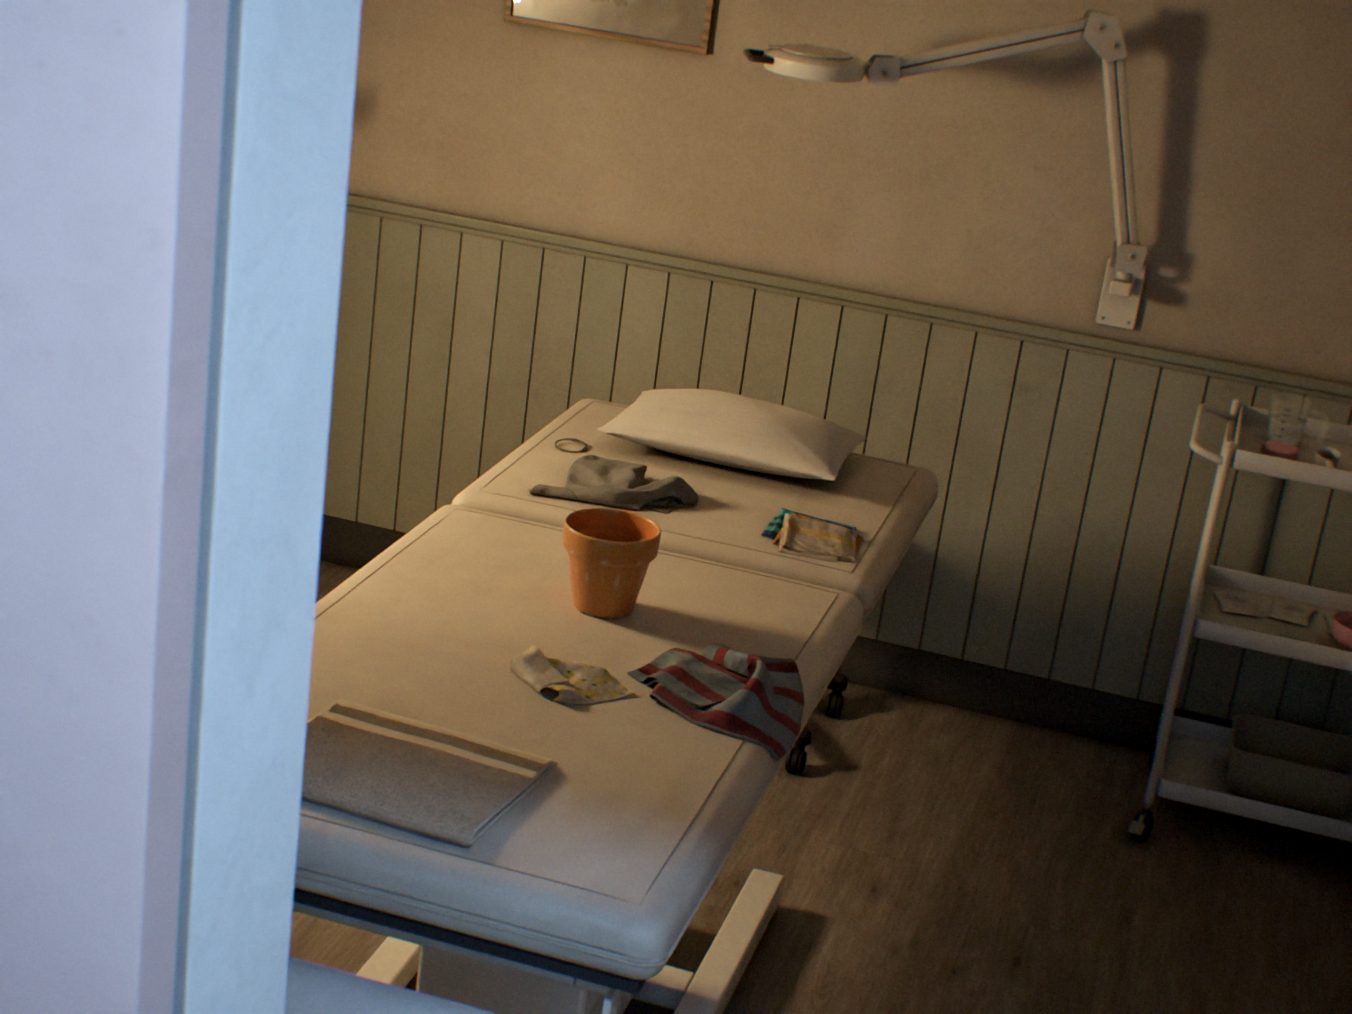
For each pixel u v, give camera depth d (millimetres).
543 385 4821
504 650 2989
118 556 936
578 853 2483
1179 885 4127
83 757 973
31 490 938
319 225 1028
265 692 1086
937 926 3865
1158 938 3925
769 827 4138
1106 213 4372
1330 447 4245
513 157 4689
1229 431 4239
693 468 3832
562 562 3330
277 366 1016
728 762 2754
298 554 1089
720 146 4553
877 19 4383
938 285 4512
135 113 870
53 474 933
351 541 5080
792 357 4639
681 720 2848
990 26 4325
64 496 934
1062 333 4451
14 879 1005
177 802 1002
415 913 2438
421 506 4997
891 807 4282
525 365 4818
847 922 3838
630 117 4589
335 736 2655
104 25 863
